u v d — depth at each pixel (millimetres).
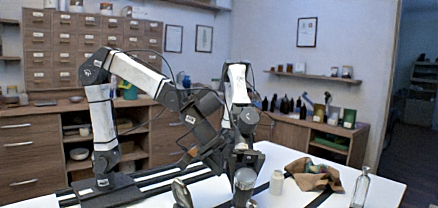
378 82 2011
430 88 5650
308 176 858
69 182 2032
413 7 5351
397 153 3585
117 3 2340
